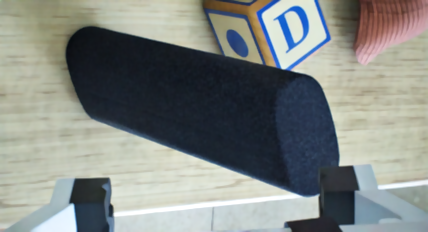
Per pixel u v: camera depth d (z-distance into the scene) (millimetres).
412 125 522
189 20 435
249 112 313
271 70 315
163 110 356
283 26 420
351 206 281
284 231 245
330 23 480
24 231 266
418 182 532
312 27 429
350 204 281
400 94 513
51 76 403
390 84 508
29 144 403
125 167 430
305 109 311
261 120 309
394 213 265
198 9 437
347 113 495
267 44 417
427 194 1809
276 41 419
